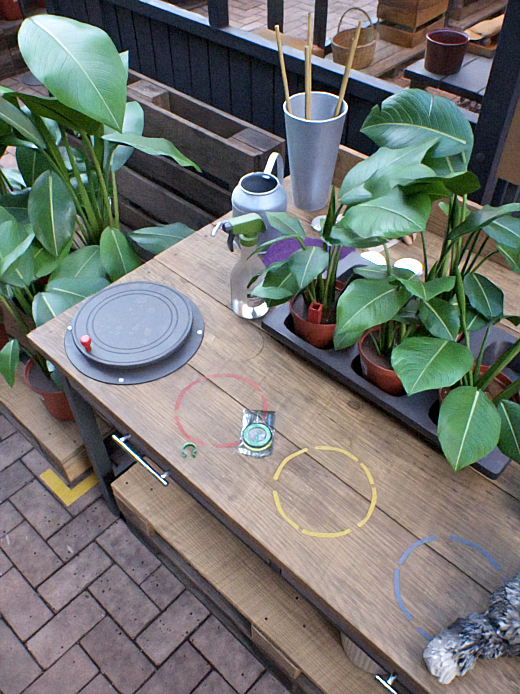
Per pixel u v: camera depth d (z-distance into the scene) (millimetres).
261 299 1360
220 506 1082
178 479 1278
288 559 1015
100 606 1763
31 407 2063
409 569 1001
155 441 1176
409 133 1071
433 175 982
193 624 1724
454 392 905
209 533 1597
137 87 2198
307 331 1254
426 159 1075
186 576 1793
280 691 1606
